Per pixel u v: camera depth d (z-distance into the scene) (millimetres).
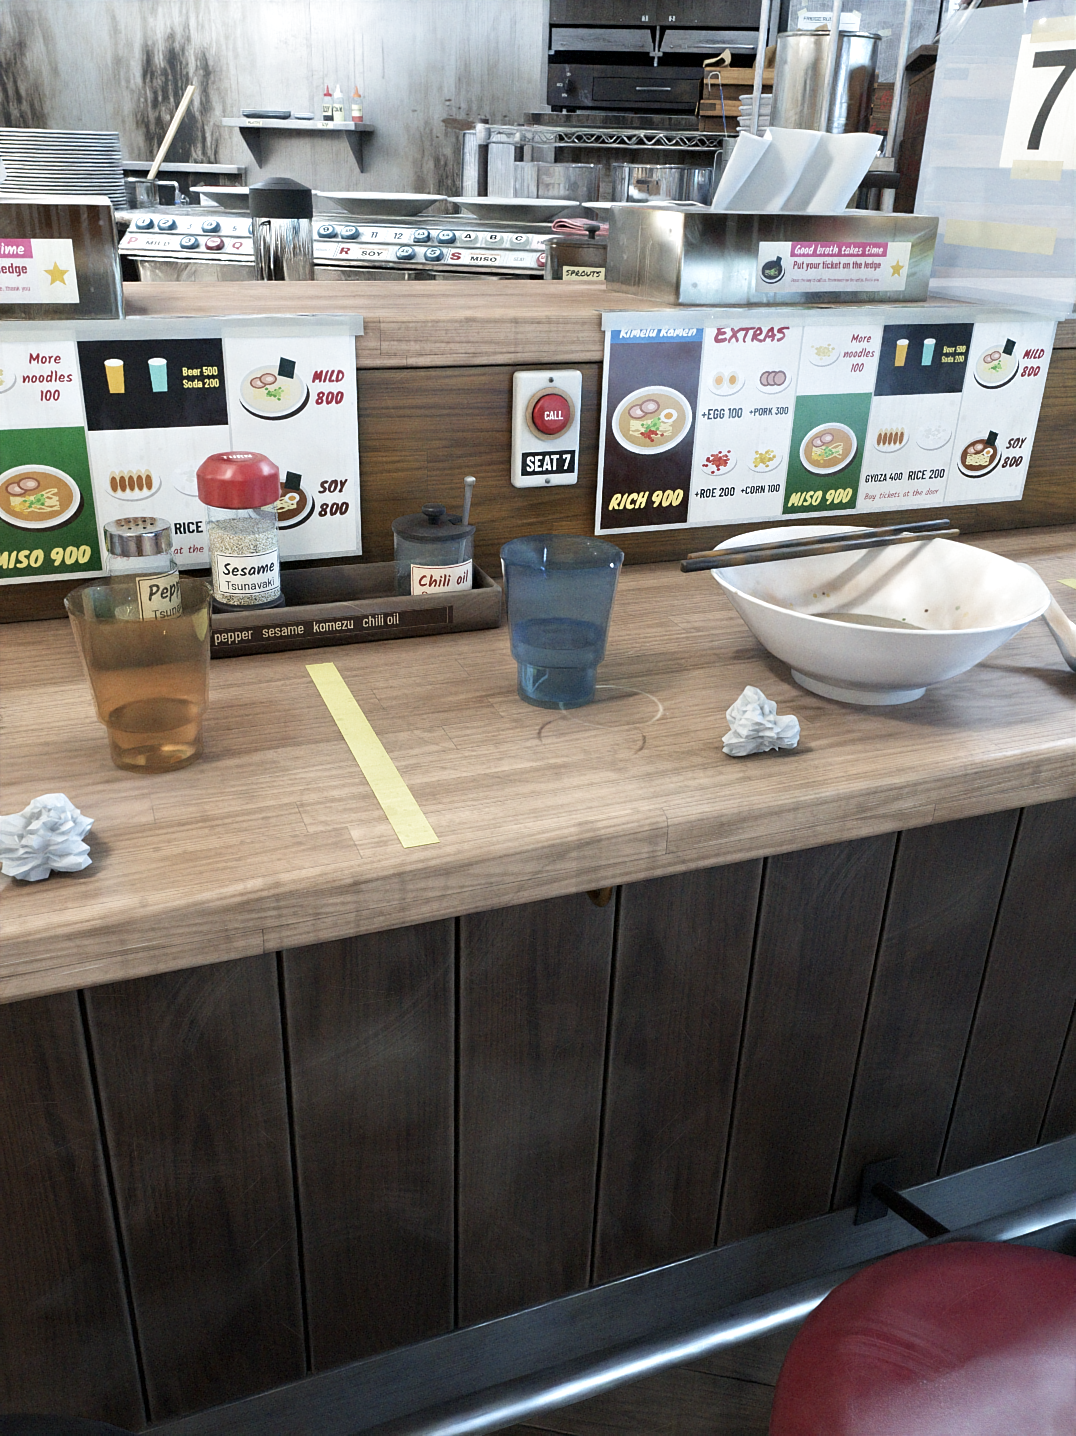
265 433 837
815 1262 1391
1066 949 1326
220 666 776
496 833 597
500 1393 1049
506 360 881
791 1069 1238
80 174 2505
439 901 587
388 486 891
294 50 5283
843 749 694
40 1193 962
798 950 1169
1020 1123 1432
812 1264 1390
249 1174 1033
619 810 621
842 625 674
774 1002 1187
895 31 4164
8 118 5632
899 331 990
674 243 938
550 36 4593
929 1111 1355
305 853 574
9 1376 1027
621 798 633
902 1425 626
